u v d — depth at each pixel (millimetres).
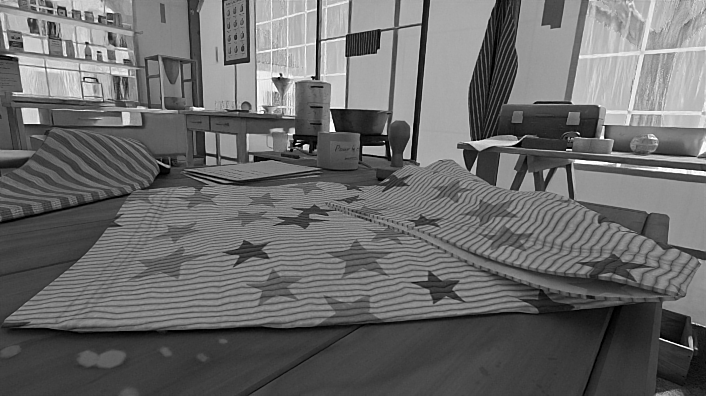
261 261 162
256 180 421
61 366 107
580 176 1824
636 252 145
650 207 1653
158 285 147
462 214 216
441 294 151
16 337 119
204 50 4238
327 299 142
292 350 119
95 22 3228
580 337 133
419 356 118
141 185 342
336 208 248
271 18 3332
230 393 99
